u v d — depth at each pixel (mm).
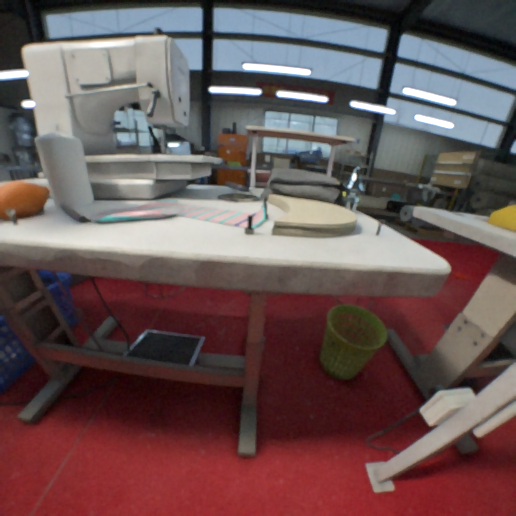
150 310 1080
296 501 428
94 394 622
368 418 630
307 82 4881
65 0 3715
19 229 201
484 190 4258
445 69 4459
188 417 607
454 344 604
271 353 899
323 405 678
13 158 4964
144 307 1096
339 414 646
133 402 623
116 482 423
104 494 398
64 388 619
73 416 545
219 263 180
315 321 1118
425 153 5457
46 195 271
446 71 4548
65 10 3953
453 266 1981
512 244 372
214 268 183
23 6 3582
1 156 4535
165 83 331
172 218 279
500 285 483
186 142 5092
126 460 471
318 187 416
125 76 322
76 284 1205
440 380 634
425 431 579
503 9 3188
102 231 214
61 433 496
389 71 4413
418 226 3057
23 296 510
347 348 678
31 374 638
